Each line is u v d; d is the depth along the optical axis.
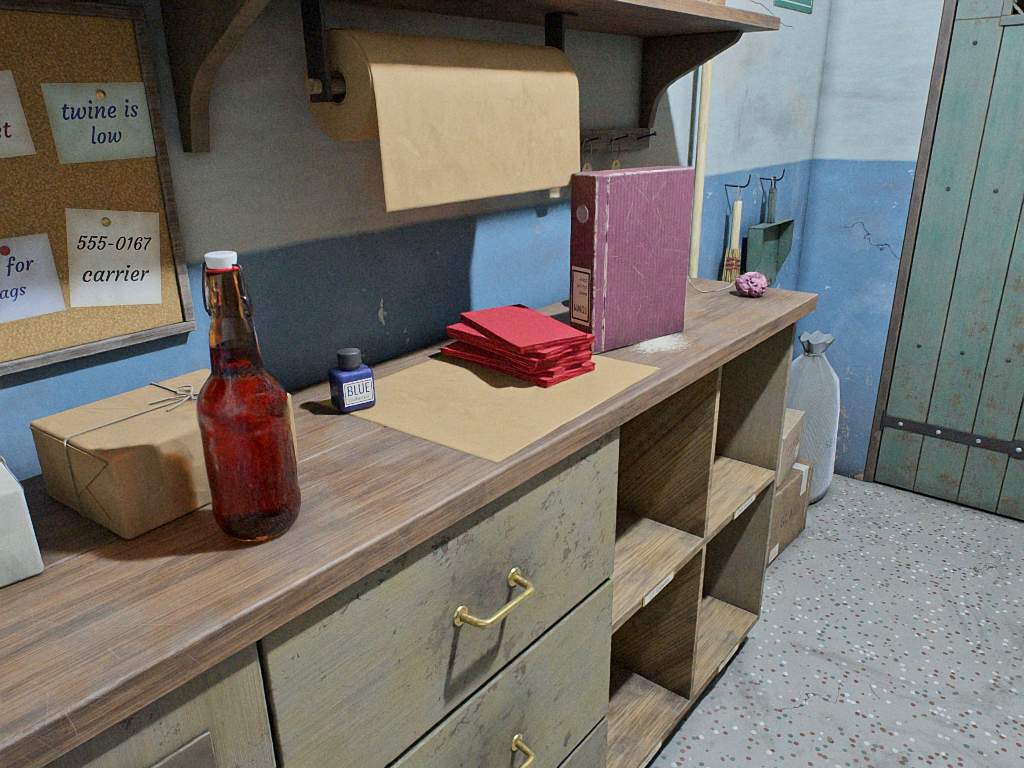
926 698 1.622
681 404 1.311
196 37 0.751
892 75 2.171
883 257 2.322
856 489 2.507
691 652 1.453
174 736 0.549
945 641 1.793
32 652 0.520
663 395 1.032
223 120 0.860
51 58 0.707
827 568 2.082
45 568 0.619
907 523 2.299
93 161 0.754
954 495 2.389
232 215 0.893
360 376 0.915
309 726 0.654
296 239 0.968
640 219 1.107
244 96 0.873
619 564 1.288
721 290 1.514
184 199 0.844
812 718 1.574
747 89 1.902
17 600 0.577
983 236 2.143
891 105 2.193
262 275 0.941
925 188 2.203
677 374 1.053
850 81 2.244
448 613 0.776
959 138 2.114
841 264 2.407
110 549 0.643
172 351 0.871
